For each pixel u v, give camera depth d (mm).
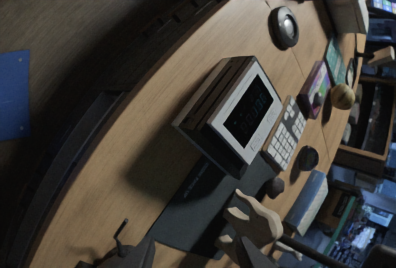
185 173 339
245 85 264
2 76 673
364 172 1795
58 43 835
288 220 589
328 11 554
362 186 5481
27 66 754
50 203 329
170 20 671
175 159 322
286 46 416
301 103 514
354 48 803
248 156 293
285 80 450
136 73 433
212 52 319
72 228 241
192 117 277
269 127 309
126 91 401
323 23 542
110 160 262
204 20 308
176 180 331
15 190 822
